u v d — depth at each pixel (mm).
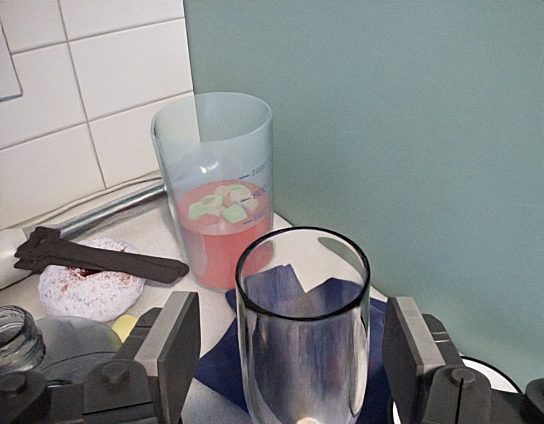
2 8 423
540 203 294
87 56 505
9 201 511
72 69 500
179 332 109
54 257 424
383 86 361
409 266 419
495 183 316
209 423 341
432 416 82
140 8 522
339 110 411
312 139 458
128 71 547
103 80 531
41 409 79
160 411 97
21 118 483
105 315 401
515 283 334
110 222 503
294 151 490
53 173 536
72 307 388
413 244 404
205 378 364
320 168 466
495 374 298
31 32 452
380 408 329
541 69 261
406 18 320
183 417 344
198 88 610
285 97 466
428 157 354
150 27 541
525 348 348
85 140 547
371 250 453
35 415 78
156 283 462
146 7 527
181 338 111
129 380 86
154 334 105
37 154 513
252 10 453
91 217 485
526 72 269
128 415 77
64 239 469
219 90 567
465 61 298
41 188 533
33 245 429
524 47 263
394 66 345
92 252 425
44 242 433
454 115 321
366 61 364
